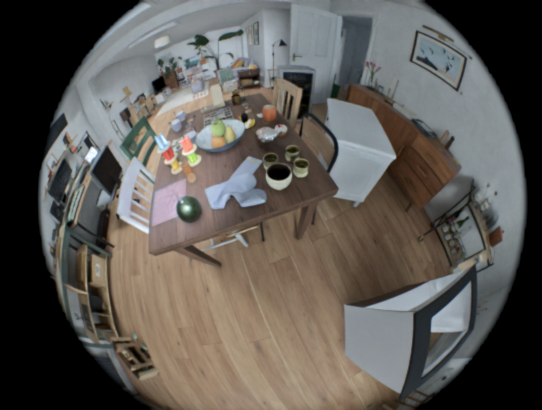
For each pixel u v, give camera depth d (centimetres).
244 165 65.9
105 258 85.4
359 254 116.9
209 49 339.9
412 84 91.2
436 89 65.6
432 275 96.7
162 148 51.6
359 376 55.4
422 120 104.5
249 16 182.5
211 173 64.4
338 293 101.0
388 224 130.8
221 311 92.2
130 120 210.1
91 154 84.2
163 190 59.5
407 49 63.5
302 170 58.7
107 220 120.1
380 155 83.4
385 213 137.4
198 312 89.3
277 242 123.5
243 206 54.6
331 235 126.6
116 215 121.5
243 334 83.6
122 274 91.7
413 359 16.8
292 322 90.2
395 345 30.8
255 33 222.7
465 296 27.4
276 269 112.0
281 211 56.9
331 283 105.5
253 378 60.9
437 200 117.5
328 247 121.1
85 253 52.3
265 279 107.7
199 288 100.2
